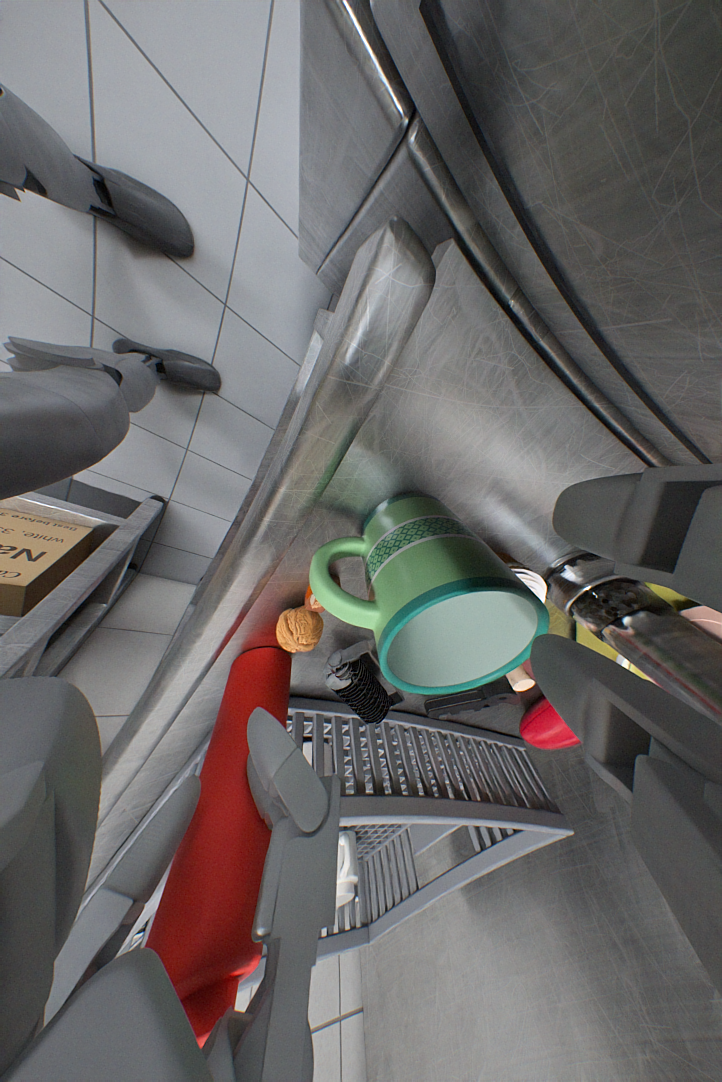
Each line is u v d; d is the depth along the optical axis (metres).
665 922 0.511
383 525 0.194
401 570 0.154
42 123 0.521
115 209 0.694
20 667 0.672
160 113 0.690
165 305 0.807
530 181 0.113
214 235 0.761
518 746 0.538
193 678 0.266
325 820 0.144
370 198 0.196
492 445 0.210
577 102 0.090
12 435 0.366
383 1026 0.785
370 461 0.200
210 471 1.032
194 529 1.148
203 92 0.685
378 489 0.213
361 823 0.319
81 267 0.769
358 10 0.124
